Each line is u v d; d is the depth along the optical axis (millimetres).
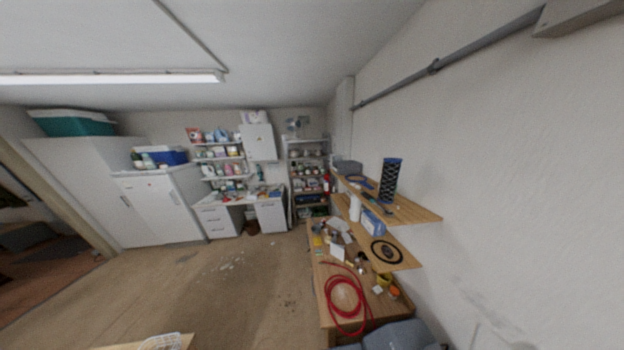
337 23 473
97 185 1422
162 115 1673
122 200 1516
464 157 357
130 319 1102
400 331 434
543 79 234
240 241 1896
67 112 1216
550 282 249
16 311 1191
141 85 900
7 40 483
